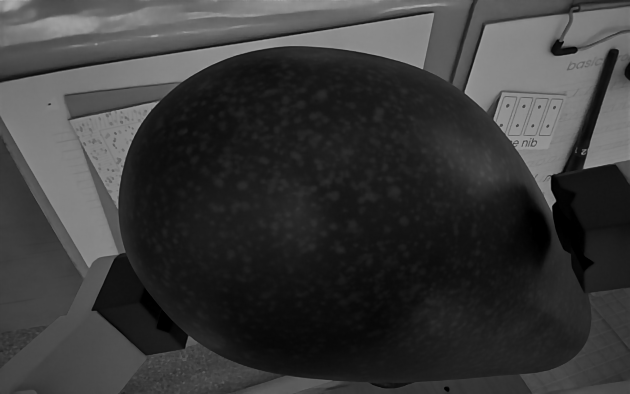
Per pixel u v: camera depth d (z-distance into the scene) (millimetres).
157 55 270
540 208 99
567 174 91
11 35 240
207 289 77
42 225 528
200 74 83
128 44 263
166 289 81
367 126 74
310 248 72
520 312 94
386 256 74
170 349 107
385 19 300
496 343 95
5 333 1614
